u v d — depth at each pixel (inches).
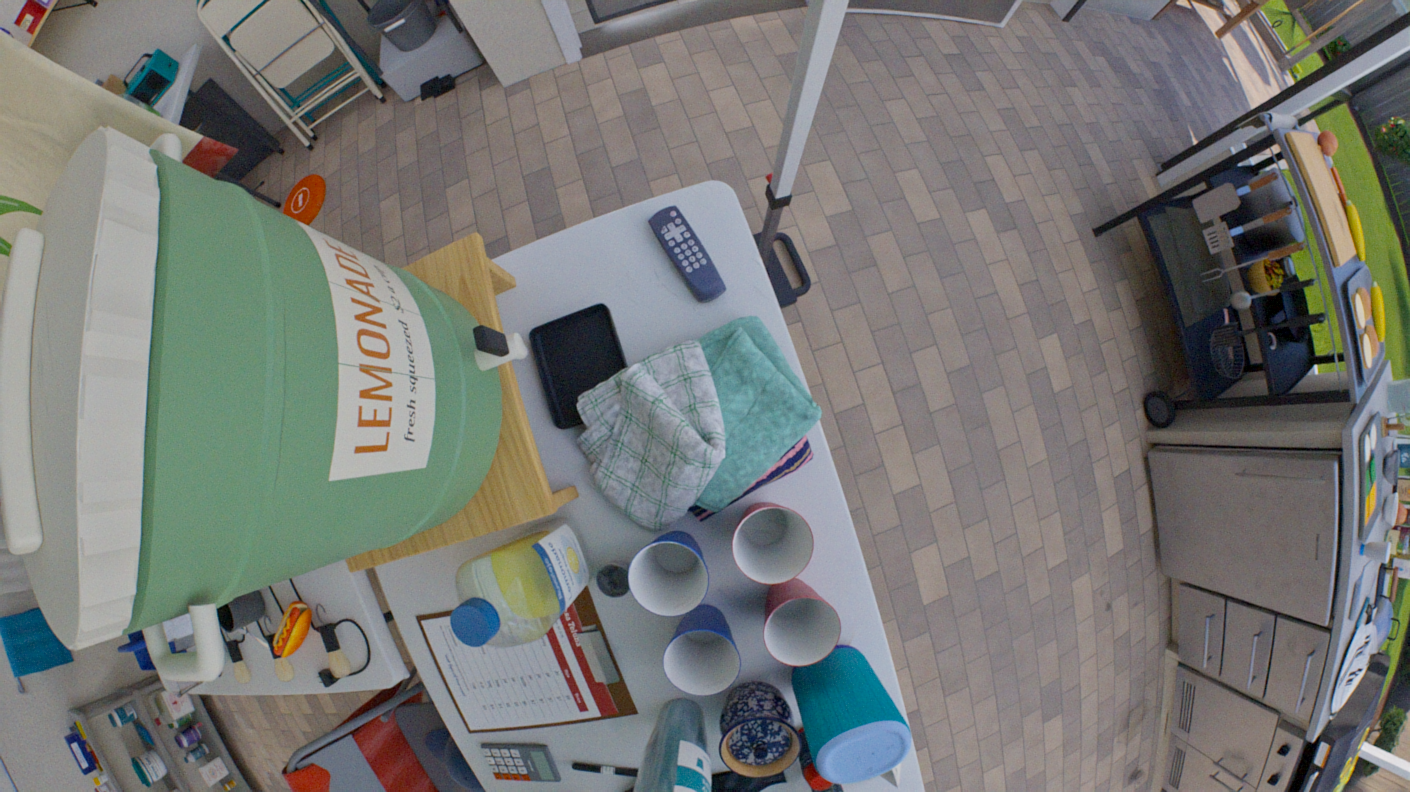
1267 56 59.00
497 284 23.74
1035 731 52.41
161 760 31.44
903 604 53.26
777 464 23.31
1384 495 18.44
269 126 53.38
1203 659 41.14
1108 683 52.63
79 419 2.49
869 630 24.49
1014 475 53.86
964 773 52.19
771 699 21.81
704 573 21.26
